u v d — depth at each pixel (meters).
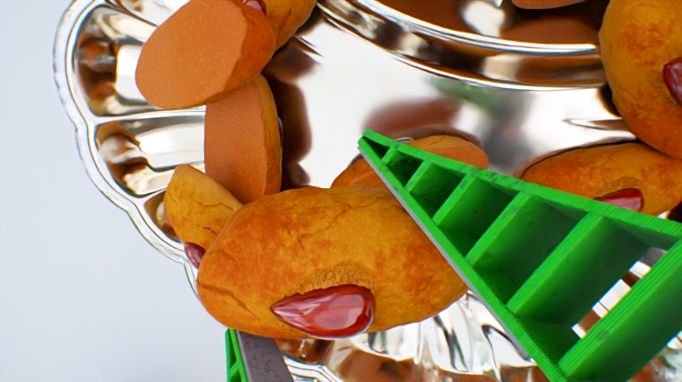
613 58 0.176
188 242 0.200
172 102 0.191
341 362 0.239
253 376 0.113
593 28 0.190
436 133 0.224
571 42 0.189
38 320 0.308
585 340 0.059
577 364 0.059
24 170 0.280
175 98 0.189
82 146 0.228
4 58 0.264
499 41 0.194
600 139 0.209
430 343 0.243
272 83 0.234
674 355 0.204
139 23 0.223
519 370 0.229
